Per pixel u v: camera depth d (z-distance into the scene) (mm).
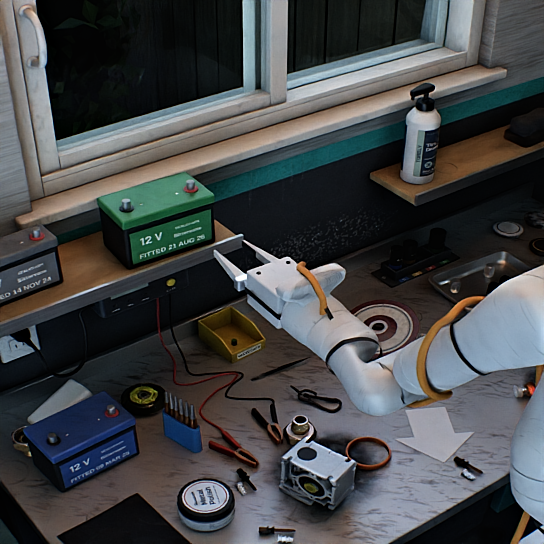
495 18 1868
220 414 1706
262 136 1702
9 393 1682
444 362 985
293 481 1543
